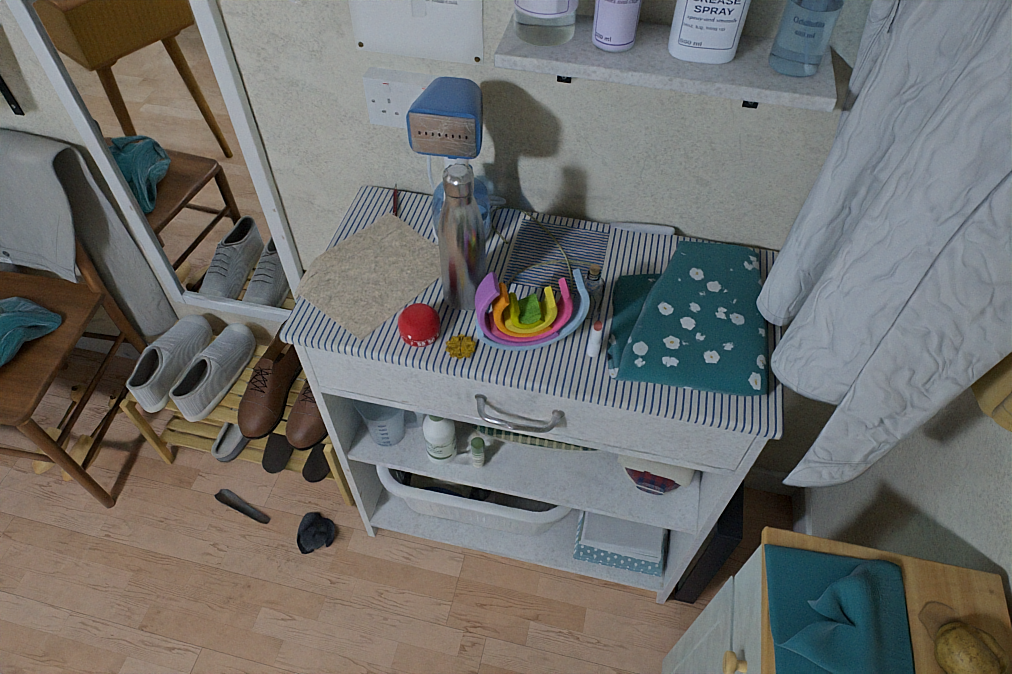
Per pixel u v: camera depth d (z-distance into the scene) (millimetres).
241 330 1714
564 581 1683
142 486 1833
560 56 891
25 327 1517
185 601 1647
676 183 1149
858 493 1443
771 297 996
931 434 1187
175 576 1684
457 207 930
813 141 1031
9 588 1661
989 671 765
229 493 1818
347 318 1080
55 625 1609
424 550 1729
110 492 1821
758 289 1093
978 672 766
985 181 584
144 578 1680
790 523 1777
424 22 1025
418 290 1117
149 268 1703
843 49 917
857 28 892
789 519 1784
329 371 1150
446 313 1090
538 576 1690
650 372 992
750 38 924
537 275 1140
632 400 990
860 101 783
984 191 588
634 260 1165
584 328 1072
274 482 1843
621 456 1318
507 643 1593
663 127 1072
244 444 1791
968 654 774
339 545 1736
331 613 1632
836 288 782
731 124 1041
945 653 790
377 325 1071
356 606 1643
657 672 1555
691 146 1087
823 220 880
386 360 1044
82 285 1676
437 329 1039
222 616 1626
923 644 840
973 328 580
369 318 1080
